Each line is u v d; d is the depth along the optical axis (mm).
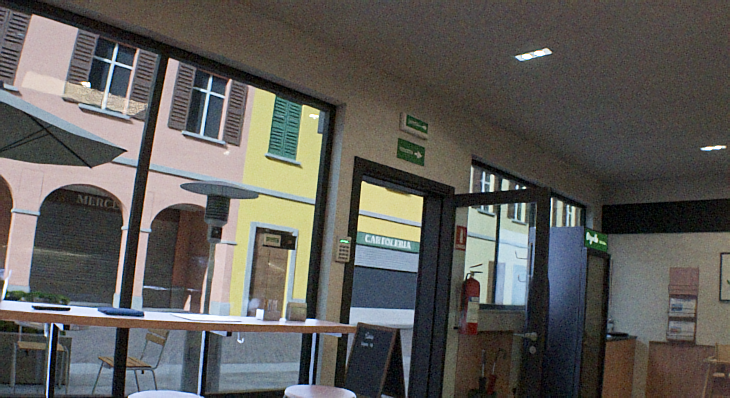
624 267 5984
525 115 4266
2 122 3846
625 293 5920
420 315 4048
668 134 4290
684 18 2459
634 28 2653
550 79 3489
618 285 6001
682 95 3433
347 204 3328
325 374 3138
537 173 5111
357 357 5331
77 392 4274
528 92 3767
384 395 5890
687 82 3212
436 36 3051
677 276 5490
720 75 3024
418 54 3323
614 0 2417
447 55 3297
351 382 5244
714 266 5212
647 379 5530
